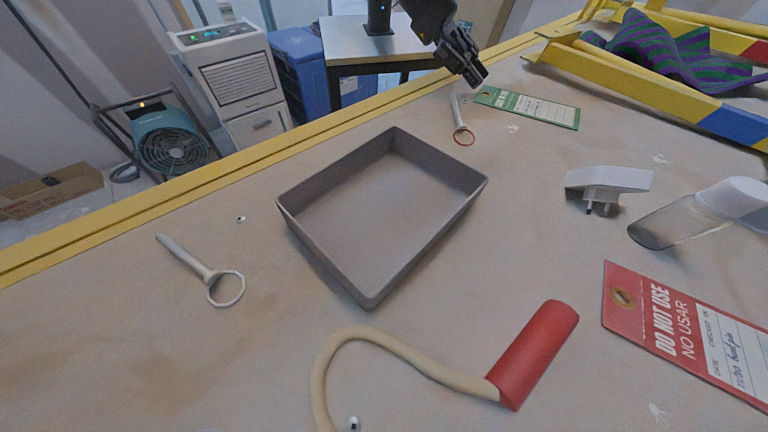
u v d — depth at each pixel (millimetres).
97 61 1110
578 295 220
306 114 1388
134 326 206
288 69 1233
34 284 228
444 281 228
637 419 168
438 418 168
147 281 230
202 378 183
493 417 169
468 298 218
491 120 391
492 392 162
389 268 232
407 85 462
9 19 906
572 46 519
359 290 179
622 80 398
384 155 334
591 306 214
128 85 1229
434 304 215
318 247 201
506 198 290
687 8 1243
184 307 215
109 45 1101
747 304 214
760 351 189
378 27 608
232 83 1104
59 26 984
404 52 551
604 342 196
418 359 180
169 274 234
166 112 1165
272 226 267
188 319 209
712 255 243
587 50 496
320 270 236
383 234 256
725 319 203
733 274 231
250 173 318
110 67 1149
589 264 238
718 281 227
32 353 194
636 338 195
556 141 357
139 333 202
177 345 197
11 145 1117
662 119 391
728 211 192
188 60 957
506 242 254
